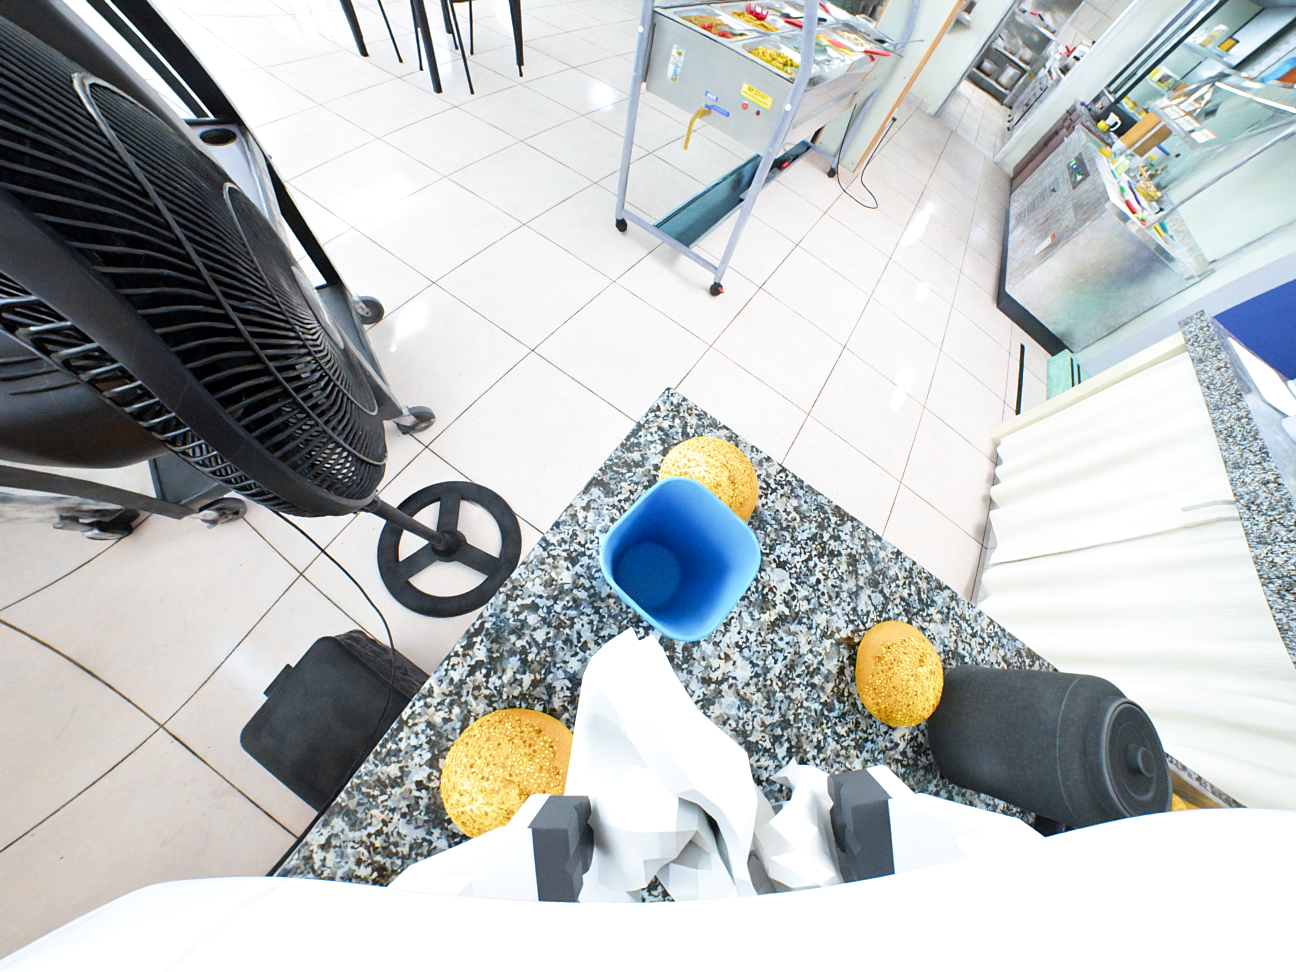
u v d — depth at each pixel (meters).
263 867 0.681
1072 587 1.073
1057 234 1.988
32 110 0.143
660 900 0.186
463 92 1.864
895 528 1.488
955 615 0.304
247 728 0.578
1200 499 0.827
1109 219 1.674
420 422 1.106
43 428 0.205
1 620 0.719
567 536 0.250
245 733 0.574
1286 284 1.405
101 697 0.709
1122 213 1.623
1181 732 0.643
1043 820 0.240
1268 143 1.282
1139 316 1.893
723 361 1.569
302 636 0.883
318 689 0.637
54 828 0.641
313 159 1.445
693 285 1.689
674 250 1.746
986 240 2.811
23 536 0.773
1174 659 0.702
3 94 0.140
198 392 0.173
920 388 1.841
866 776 0.078
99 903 0.623
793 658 0.258
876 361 1.822
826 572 0.288
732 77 1.037
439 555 1.007
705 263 1.599
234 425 0.194
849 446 1.578
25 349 0.195
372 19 1.979
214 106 0.604
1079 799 0.161
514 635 0.221
